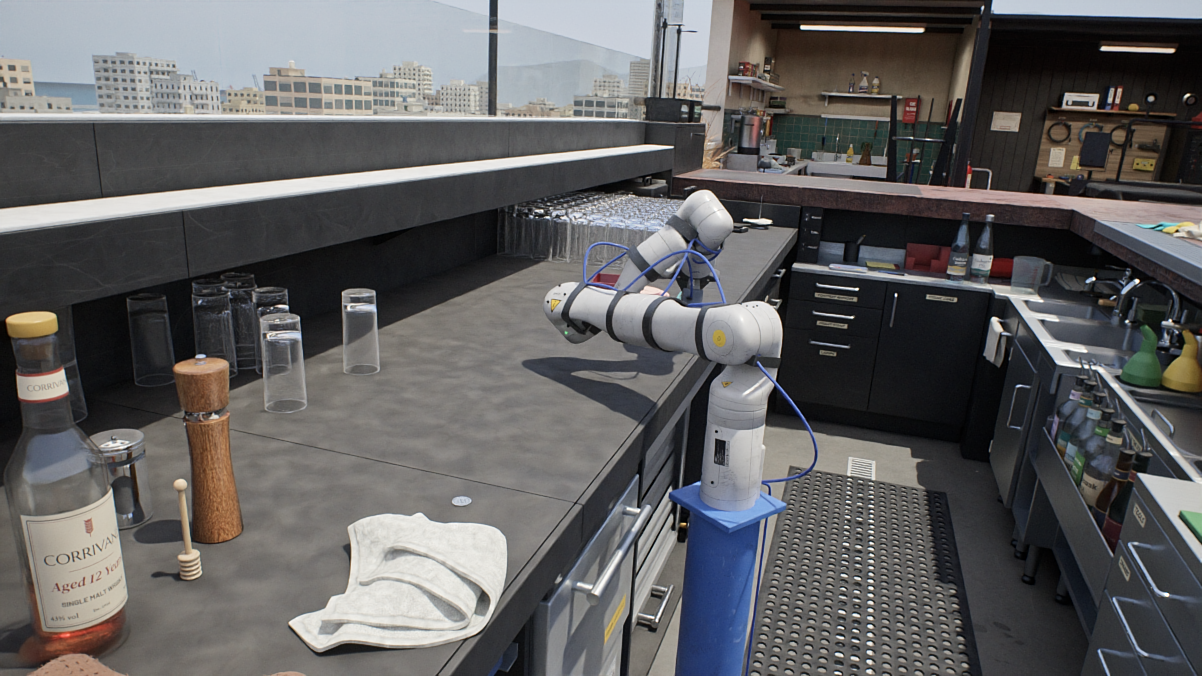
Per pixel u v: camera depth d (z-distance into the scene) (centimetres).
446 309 194.2
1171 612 135.2
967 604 242.7
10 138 102.0
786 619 230.6
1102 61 888.8
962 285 342.0
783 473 326.4
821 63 984.1
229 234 120.5
